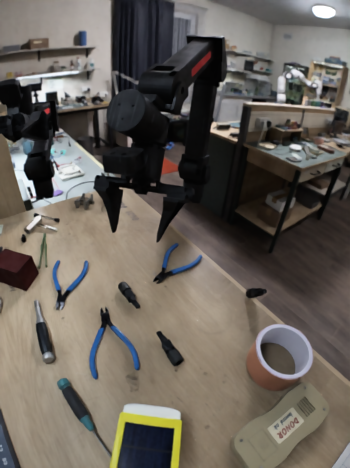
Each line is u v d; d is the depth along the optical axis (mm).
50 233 571
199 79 530
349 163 4175
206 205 2413
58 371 313
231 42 4062
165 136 379
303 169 1459
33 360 321
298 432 239
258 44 4424
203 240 2010
